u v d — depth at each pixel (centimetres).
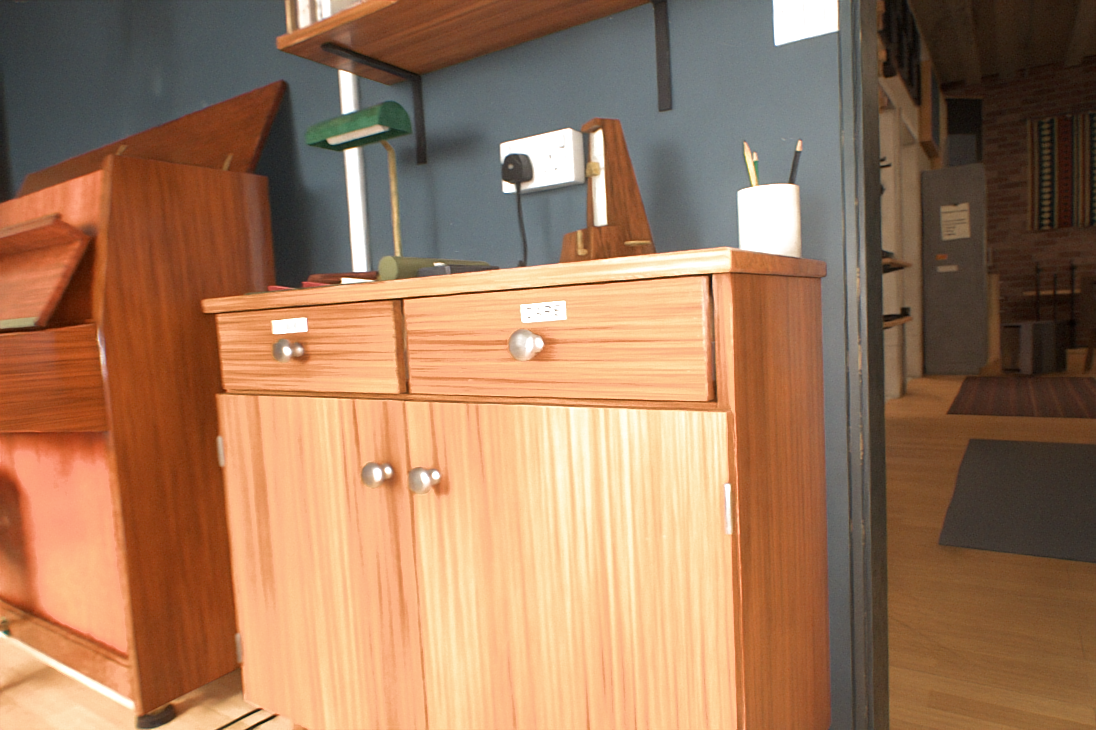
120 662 131.3
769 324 76.2
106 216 123.5
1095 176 742.5
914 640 150.8
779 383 79.4
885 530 109.4
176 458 133.6
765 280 75.0
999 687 131.0
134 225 127.2
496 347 79.4
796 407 85.6
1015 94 778.2
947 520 227.1
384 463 91.3
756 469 72.2
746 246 93.7
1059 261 770.3
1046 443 330.4
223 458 111.8
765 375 74.9
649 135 111.4
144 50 189.9
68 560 143.0
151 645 129.4
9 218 150.4
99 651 135.8
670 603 70.1
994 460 303.2
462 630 86.3
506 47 124.3
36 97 228.2
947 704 126.6
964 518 228.1
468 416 82.6
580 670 77.0
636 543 71.7
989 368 662.6
